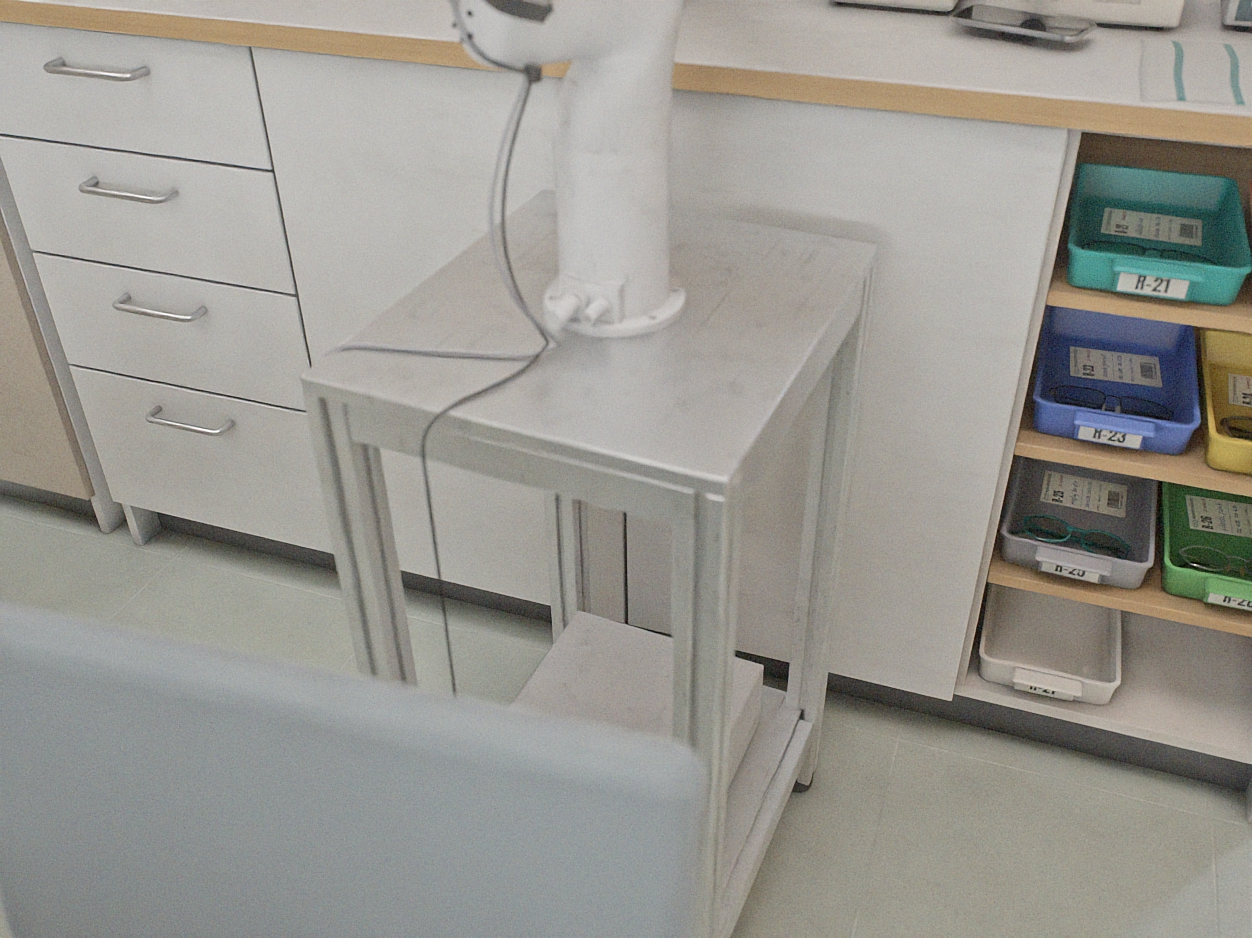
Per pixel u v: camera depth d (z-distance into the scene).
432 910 0.596
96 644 0.593
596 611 1.696
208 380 1.710
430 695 0.562
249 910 0.638
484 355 0.978
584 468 0.888
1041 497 1.569
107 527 2.034
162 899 0.655
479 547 1.707
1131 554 1.471
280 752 0.576
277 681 0.570
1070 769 1.596
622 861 0.545
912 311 1.275
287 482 1.772
